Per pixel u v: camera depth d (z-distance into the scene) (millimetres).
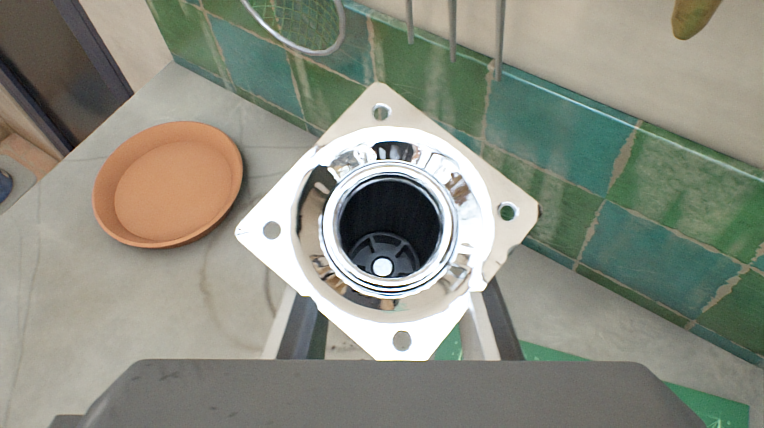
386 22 444
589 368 108
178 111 685
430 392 103
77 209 628
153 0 634
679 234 427
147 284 577
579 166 436
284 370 109
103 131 679
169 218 605
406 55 457
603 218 464
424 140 170
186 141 653
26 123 1649
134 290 575
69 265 595
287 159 639
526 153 460
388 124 170
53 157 1807
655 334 514
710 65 326
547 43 381
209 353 537
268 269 575
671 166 384
